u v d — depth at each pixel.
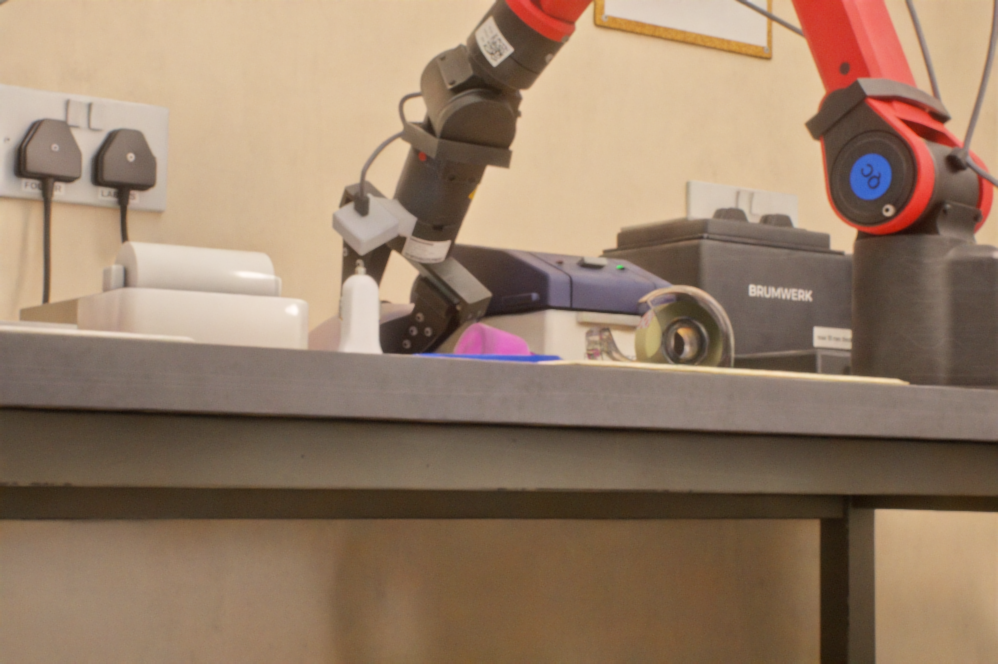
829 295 1.557
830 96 1.038
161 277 0.864
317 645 1.495
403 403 0.730
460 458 0.797
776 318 1.520
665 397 0.809
